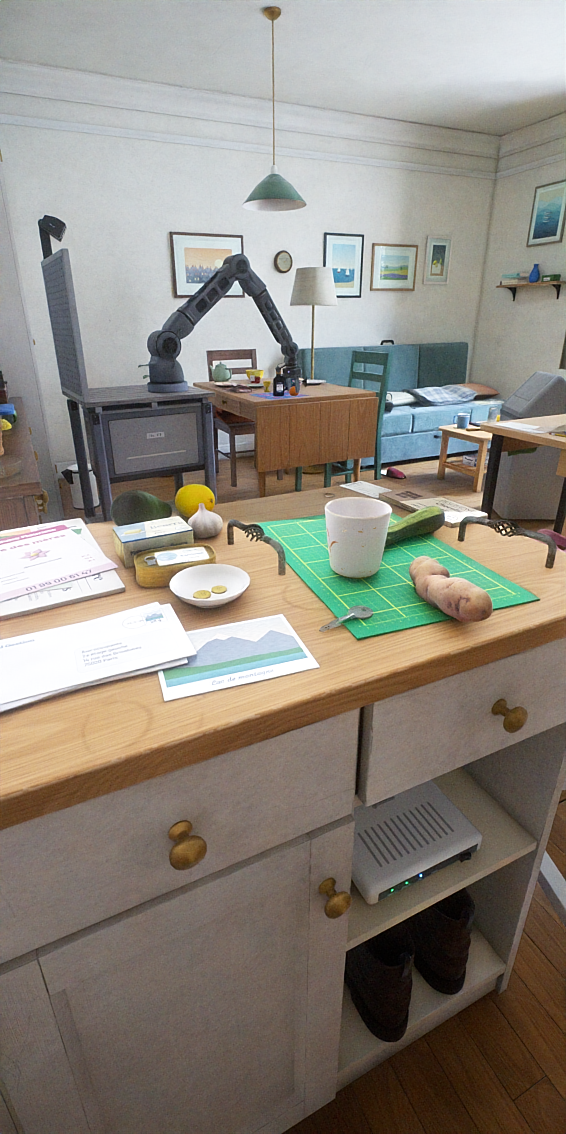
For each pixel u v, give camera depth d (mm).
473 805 895
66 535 809
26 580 669
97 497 3654
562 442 1920
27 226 3656
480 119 4334
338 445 3183
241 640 550
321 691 475
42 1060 497
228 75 3486
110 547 786
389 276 4896
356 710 509
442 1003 903
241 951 575
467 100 3950
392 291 4978
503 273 5109
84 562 717
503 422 2271
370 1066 889
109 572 693
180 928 513
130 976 514
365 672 499
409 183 4674
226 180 4065
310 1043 707
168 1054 587
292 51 3188
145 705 461
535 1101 856
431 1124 833
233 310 4434
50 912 439
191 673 499
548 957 1048
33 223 3664
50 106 3480
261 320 4562
